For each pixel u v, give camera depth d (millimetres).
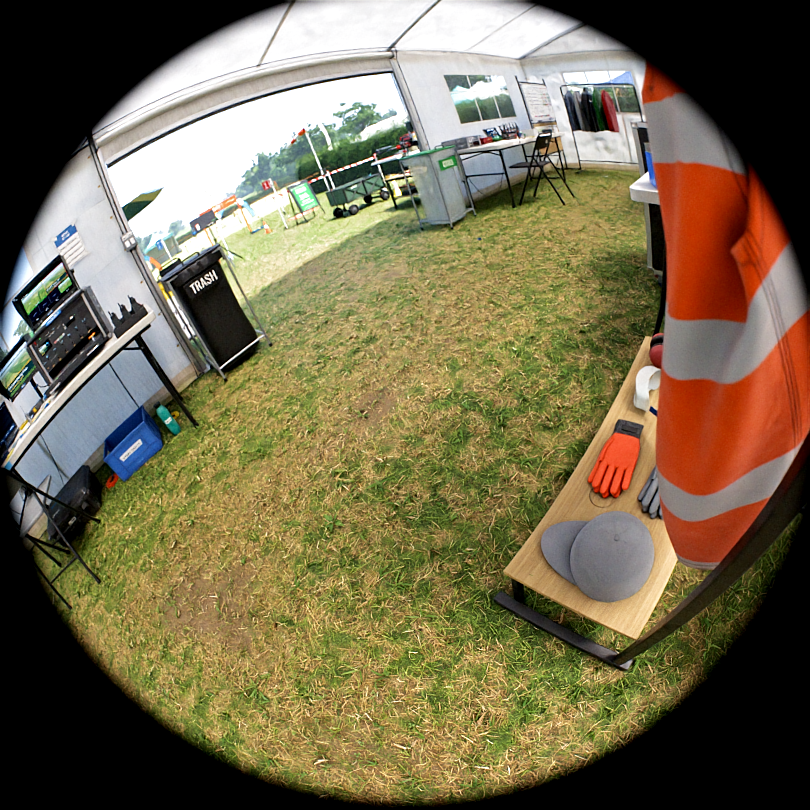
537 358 1542
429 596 918
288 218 9173
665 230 223
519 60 3851
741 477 213
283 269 4187
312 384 1920
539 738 512
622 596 553
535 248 2473
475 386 1527
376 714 669
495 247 2676
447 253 2839
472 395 1486
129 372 2157
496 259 2484
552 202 3385
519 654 714
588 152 4452
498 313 1910
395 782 490
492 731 566
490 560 950
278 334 2604
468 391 1517
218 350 2249
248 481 1491
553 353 1534
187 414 1911
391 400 1621
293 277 3710
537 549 723
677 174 162
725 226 141
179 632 952
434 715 639
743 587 553
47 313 1334
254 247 6810
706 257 167
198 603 1037
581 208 3033
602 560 561
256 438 1711
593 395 1283
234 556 1192
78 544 1444
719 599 575
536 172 4868
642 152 1197
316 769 537
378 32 2167
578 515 748
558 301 1839
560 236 2553
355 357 1993
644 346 1077
